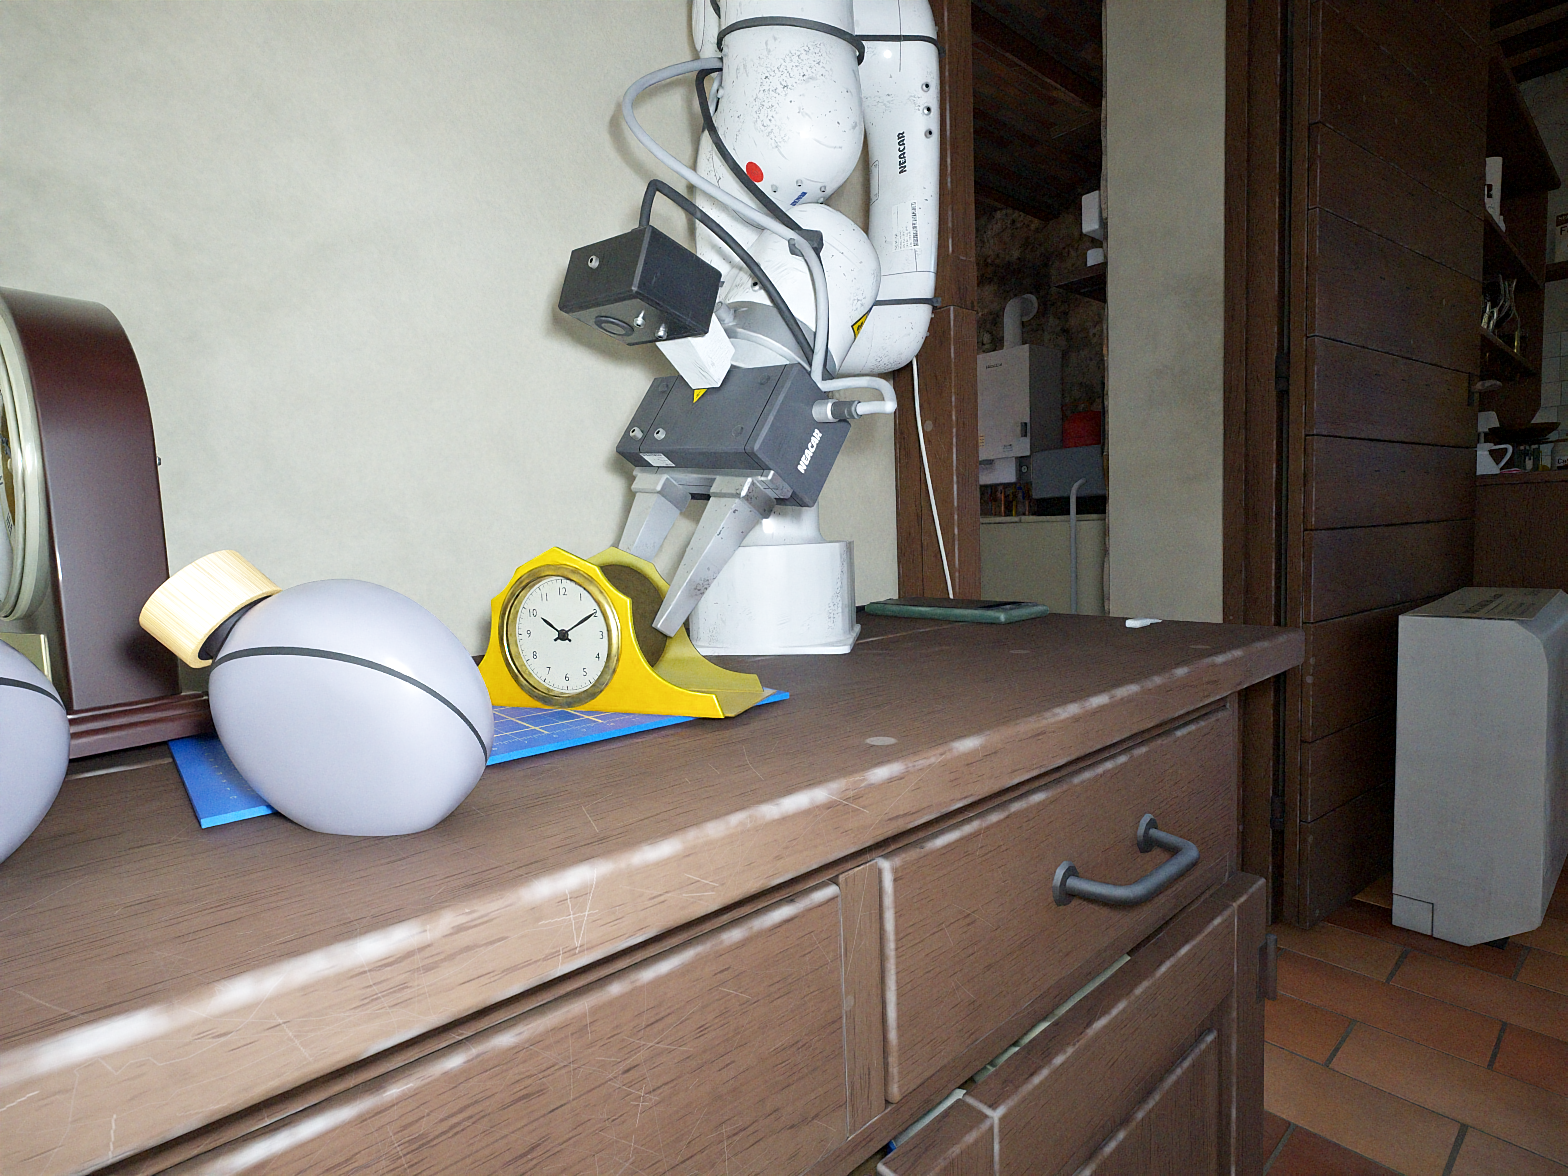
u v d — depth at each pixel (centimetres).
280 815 25.8
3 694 20.2
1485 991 132.1
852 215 85.6
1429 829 147.6
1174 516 161.3
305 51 52.0
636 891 21.8
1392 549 167.3
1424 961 141.4
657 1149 27.1
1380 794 169.1
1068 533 197.9
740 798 25.8
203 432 49.2
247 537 50.9
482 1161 23.1
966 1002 38.6
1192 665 46.1
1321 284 142.8
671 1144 27.5
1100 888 42.9
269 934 17.9
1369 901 163.7
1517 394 287.0
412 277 56.8
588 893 20.8
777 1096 30.7
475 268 59.7
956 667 47.7
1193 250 154.7
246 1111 19.6
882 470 90.0
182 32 47.9
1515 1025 123.7
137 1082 14.8
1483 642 139.8
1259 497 150.7
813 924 31.6
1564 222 317.8
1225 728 59.0
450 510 59.1
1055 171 418.5
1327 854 154.6
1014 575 210.4
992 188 408.0
